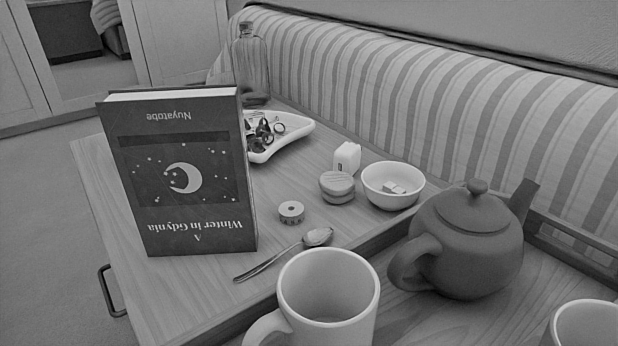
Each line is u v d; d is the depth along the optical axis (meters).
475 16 0.721
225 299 0.409
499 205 0.357
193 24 2.078
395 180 0.566
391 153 0.670
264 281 0.429
